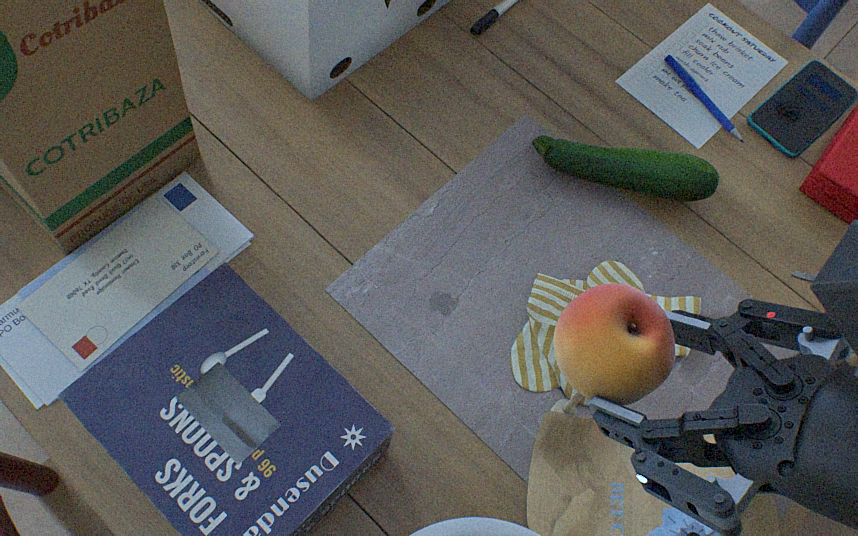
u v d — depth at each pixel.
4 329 0.712
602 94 0.923
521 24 0.960
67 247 0.745
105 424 0.615
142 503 0.661
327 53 0.828
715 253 0.839
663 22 0.988
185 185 0.801
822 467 0.361
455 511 0.687
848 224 0.877
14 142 0.607
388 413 0.720
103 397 0.624
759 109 0.927
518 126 0.886
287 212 0.804
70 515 0.931
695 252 0.835
